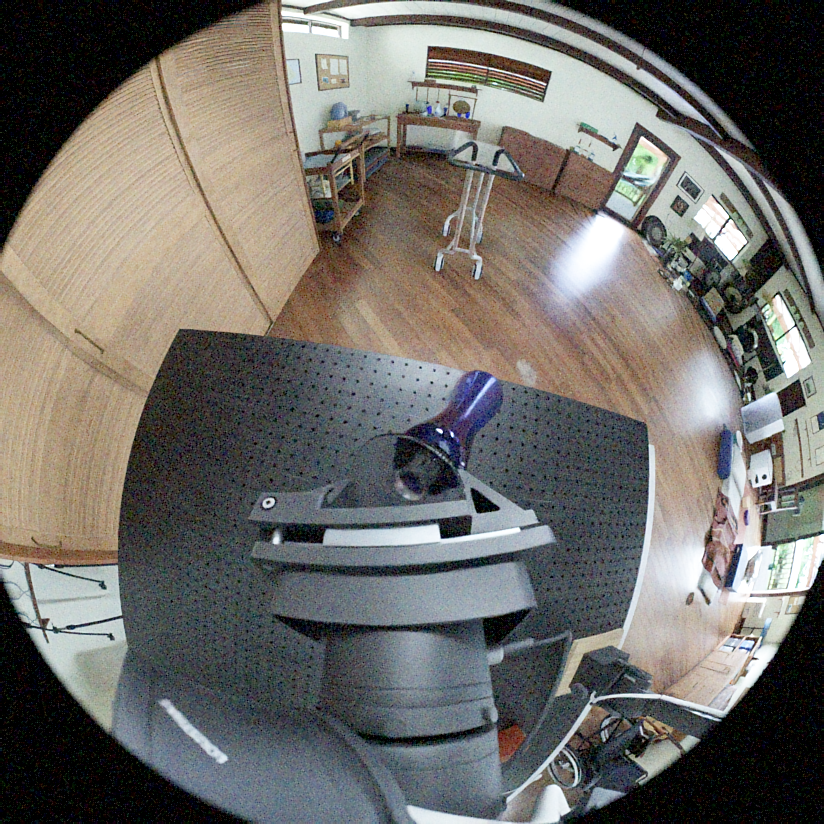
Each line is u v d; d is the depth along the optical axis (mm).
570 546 368
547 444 427
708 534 1122
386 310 1616
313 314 1593
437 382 455
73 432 344
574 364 1561
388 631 55
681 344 1808
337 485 130
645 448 431
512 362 1532
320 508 92
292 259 1504
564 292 1796
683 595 955
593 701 151
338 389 444
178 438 399
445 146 2596
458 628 58
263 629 300
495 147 1109
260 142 654
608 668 203
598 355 1607
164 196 416
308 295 1649
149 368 699
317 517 87
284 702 239
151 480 364
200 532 347
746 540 983
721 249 1540
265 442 409
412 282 1709
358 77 1311
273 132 672
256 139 618
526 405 450
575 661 270
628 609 312
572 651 284
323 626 89
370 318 1591
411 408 438
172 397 426
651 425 1448
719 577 841
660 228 2272
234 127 450
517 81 1146
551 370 1532
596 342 1646
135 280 487
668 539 1155
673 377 1628
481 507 126
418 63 1132
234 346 468
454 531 87
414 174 2456
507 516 107
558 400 459
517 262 1870
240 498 378
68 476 310
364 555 72
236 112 384
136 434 392
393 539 80
